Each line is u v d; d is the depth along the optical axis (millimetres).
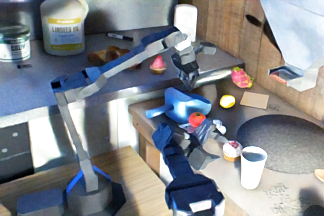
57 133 1374
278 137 1450
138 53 1105
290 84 1226
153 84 1547
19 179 1278
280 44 1303
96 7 1868
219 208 746
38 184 1272
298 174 1273
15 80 1384
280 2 1239
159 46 1141
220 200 733
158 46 1140
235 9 1866
